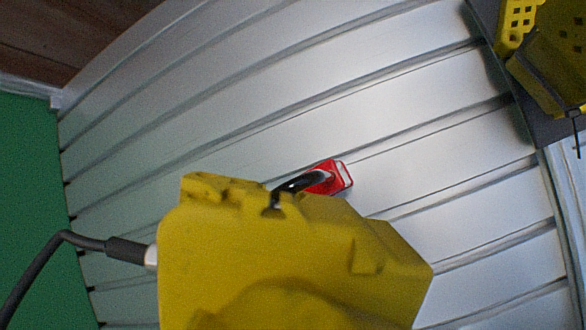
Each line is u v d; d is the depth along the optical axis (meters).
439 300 0.183
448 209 0.186
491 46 0.161
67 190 0.307
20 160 0.257
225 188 0.064
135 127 0.269
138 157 0.266
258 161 0.227
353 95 0.208
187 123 0.249
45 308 0.230
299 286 0.051
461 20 0.187
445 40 0.190
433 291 0.185
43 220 0.267
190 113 0.248
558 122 0.143
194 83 0.249
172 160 0.252
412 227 0.192
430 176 0.191
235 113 0.235
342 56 0.212
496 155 0.178
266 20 0.232
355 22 0.214
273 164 0.223
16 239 0.227
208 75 0.245
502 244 0.181
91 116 0.296
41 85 0.292
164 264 0.051
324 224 0.055
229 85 0.252
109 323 0.293
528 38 0.103
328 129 0.212
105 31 0.598
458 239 0.183
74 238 0.068
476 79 0.183
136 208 0.264
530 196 0.169
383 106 0.202
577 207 0.144
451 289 0.181
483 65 0.182
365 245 0.053
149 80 0.271
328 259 0.054
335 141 0.210
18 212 0.239
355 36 0.210
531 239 0.167
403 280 0.058
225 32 0.246
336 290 0.056
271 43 0.229
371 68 0.205
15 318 0.195
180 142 0.250
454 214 0.184
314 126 0.215
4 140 0.241
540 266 0.163
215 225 0.051
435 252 0.187
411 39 0.197
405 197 0.195
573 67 0.084
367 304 0.058
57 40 0.448
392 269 0.057
